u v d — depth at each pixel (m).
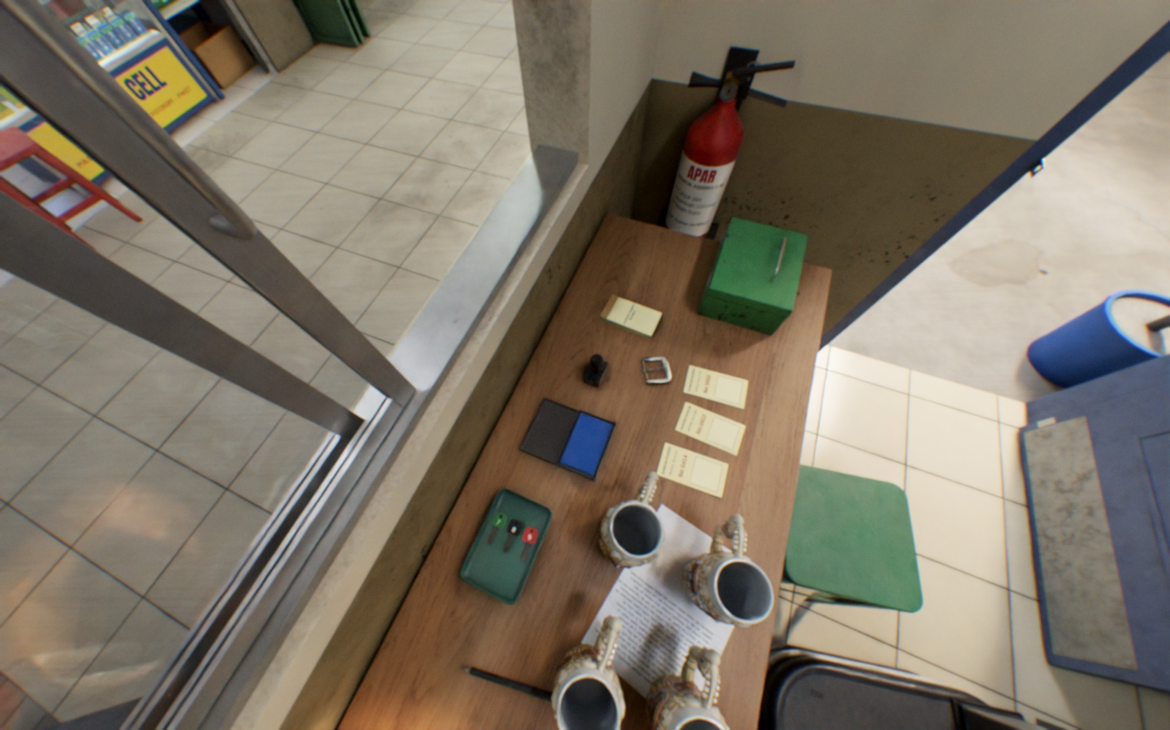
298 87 2.702
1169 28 0.565
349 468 0.413
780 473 0.623
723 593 0.547
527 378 0.727
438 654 0.540
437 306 0.540
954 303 1.608
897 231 0.961
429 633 0.552
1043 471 1.229
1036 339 1.489
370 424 0.430
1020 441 1.331
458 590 0.574
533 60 0.574
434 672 0.531
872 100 0.768
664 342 0.745
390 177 2.196
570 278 0.832
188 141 2.478
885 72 0.726
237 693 0.353
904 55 0.697
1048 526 1.166
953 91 0.711
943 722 0.829
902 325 1.576
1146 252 1.667
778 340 0.732
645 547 0.550
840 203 0.959
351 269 1.894
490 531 0.605
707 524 0.595
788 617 1.154
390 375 0.424
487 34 2.886
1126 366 1.244
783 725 0.843
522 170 0.662
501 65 2.675
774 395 0.683
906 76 0.719
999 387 1.435
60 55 0.136
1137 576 0.948
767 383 0.694
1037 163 0.746
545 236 0.616
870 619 1.141
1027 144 0.732
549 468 0.648
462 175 2.167
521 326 0.652
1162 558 0.916
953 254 1.722
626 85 0.735
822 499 0.880
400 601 0.574
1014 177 0.781
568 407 0.688
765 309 0.684
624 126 0.818
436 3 3.175
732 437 0.653
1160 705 1.020
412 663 0.537
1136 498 0.996
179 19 2.851
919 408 1.417
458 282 0.557
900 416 1.408
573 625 0.546
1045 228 1.757
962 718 0.821
